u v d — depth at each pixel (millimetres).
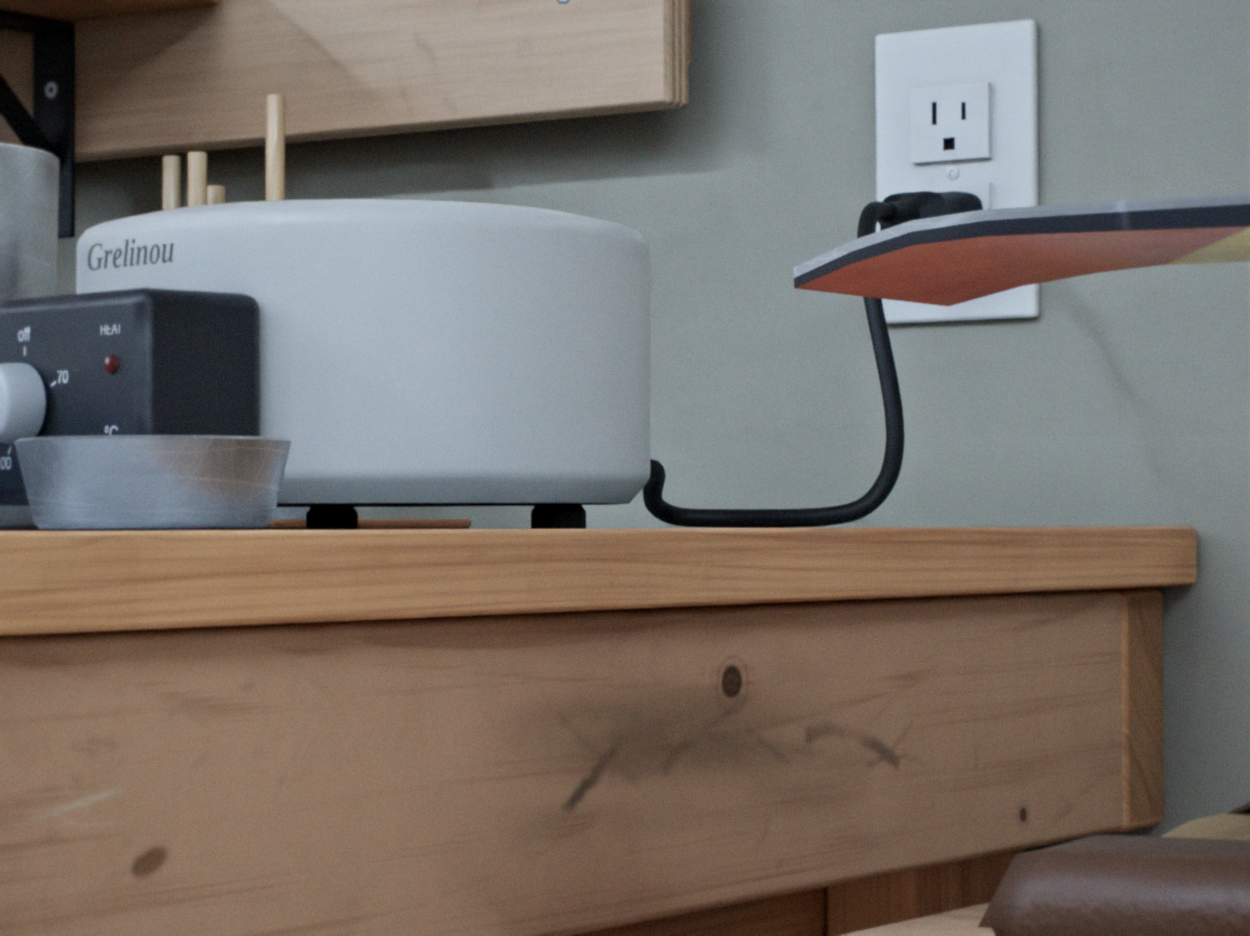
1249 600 1195
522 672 859
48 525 784
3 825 696
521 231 970
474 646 841
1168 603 1213
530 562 842
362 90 1377
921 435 1271
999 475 1252
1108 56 1229
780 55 1309
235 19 1416
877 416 1282
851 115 1290
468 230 961
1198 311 1208
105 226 996
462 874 835
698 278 1329
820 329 1297
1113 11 1228
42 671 706
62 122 1466
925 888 1128
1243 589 1196
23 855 701
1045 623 1123
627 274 1010
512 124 1381
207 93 1424
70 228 1463
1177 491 1211
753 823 957
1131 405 1222
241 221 958
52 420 952
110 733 724
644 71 1298
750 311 1315
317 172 1440
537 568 844
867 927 1133
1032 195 1241
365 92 1376
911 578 1016
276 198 1346
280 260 954
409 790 816
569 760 876
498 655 850
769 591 943
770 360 1309
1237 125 1200
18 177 1093
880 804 1022
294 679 779
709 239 1326
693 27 1332
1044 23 1244
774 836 967
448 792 830
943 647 1059
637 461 1016
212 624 738
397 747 812
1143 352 1220
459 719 835
